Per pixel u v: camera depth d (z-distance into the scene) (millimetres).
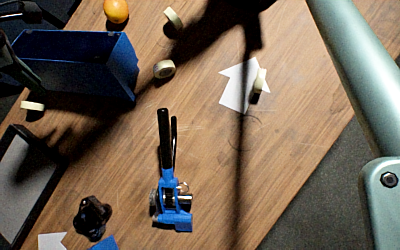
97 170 573
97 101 596
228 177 496
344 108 458
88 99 603
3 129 660
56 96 629
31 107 586
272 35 509
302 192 1234
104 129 582
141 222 531
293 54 493
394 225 69
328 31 144
